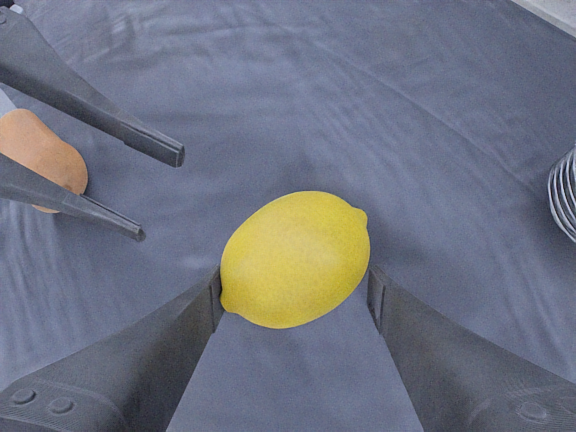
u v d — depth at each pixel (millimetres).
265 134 291
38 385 58
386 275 143
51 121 312
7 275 265
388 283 133
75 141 301
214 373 237
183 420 227
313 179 277
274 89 304
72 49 342
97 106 135
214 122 297
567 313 232
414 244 258
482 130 284
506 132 283
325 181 276
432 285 248
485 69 305
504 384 59
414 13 330
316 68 309
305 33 324
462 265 251
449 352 77
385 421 221
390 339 121
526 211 260
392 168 277
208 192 278
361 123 290
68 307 255
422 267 252
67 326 250
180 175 284
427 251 256
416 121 289
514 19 328
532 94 295
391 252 257
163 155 151
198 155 288
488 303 241
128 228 131
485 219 260
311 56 314
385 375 231
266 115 296
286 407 228
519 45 316
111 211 131
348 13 331
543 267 245
